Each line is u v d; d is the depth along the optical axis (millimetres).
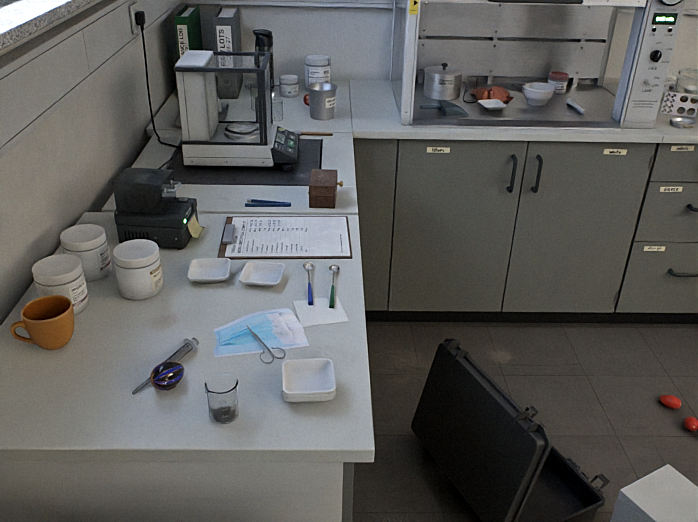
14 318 1372
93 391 1186
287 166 2058
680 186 2595
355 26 2932
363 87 2917
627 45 2464
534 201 2612
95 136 1941
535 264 2752
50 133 1630
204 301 1442
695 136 2462
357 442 1094
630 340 2883
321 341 1328
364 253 2714
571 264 2755
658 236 2701
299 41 2959
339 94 2817
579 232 2683
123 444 1079
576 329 2945
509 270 2764
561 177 2565
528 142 2499
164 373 1169
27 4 1382
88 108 1883
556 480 2197
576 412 2486
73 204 1780
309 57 2800
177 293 1467
